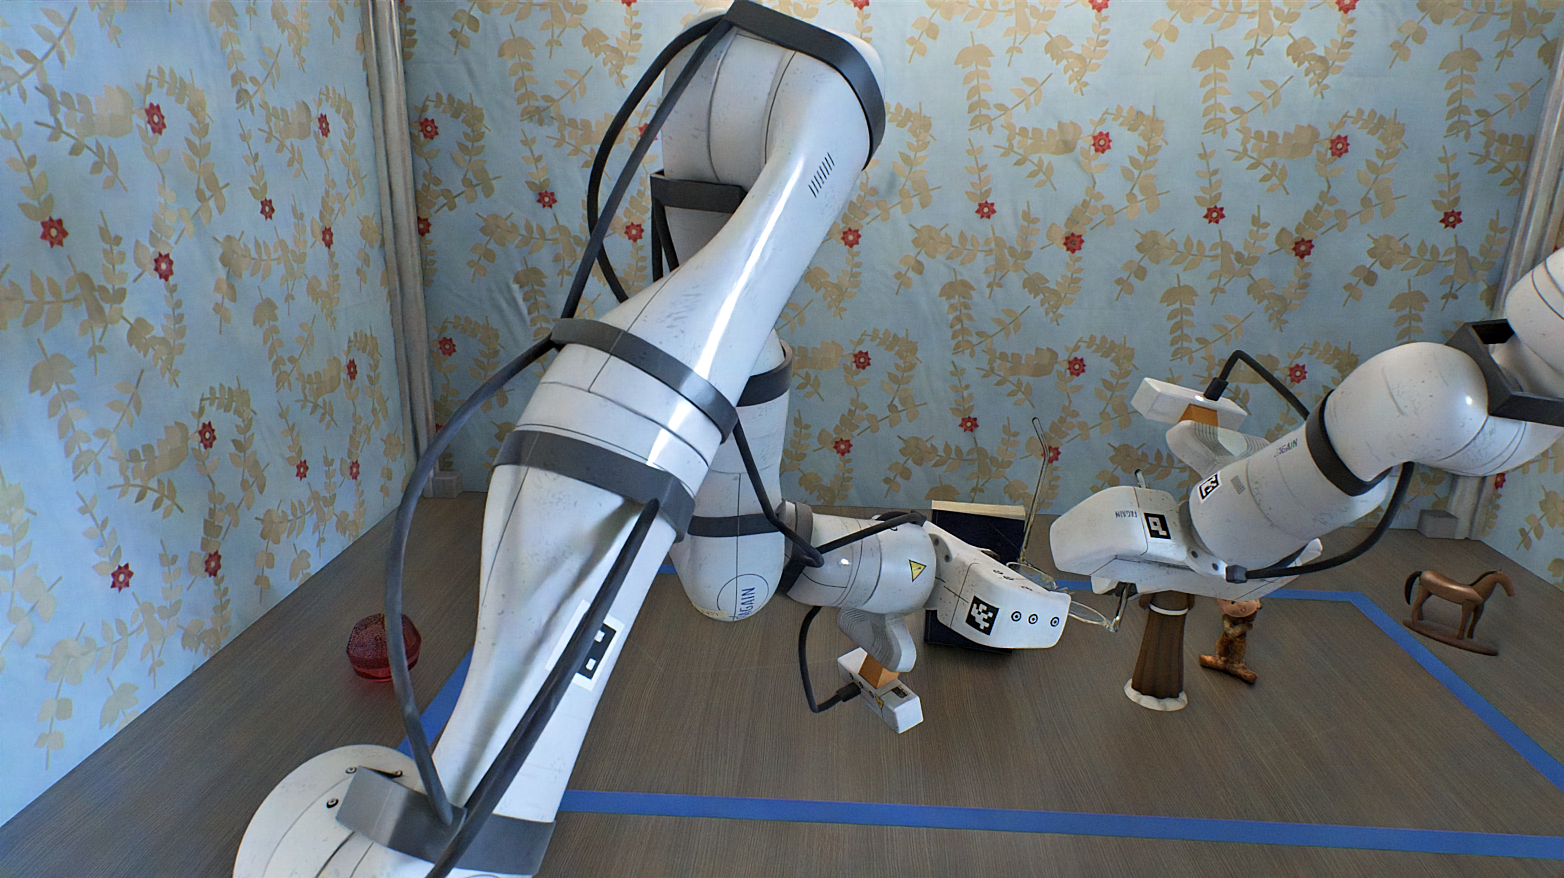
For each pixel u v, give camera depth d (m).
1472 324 0.575
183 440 1.099
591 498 0.428
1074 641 1.239
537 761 0.416
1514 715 1.100
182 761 0.971
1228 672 1.174
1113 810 0.926
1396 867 0.862
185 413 1.101
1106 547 0.710
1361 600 1.371
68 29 0.921
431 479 1.679
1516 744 1.046
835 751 1.005
